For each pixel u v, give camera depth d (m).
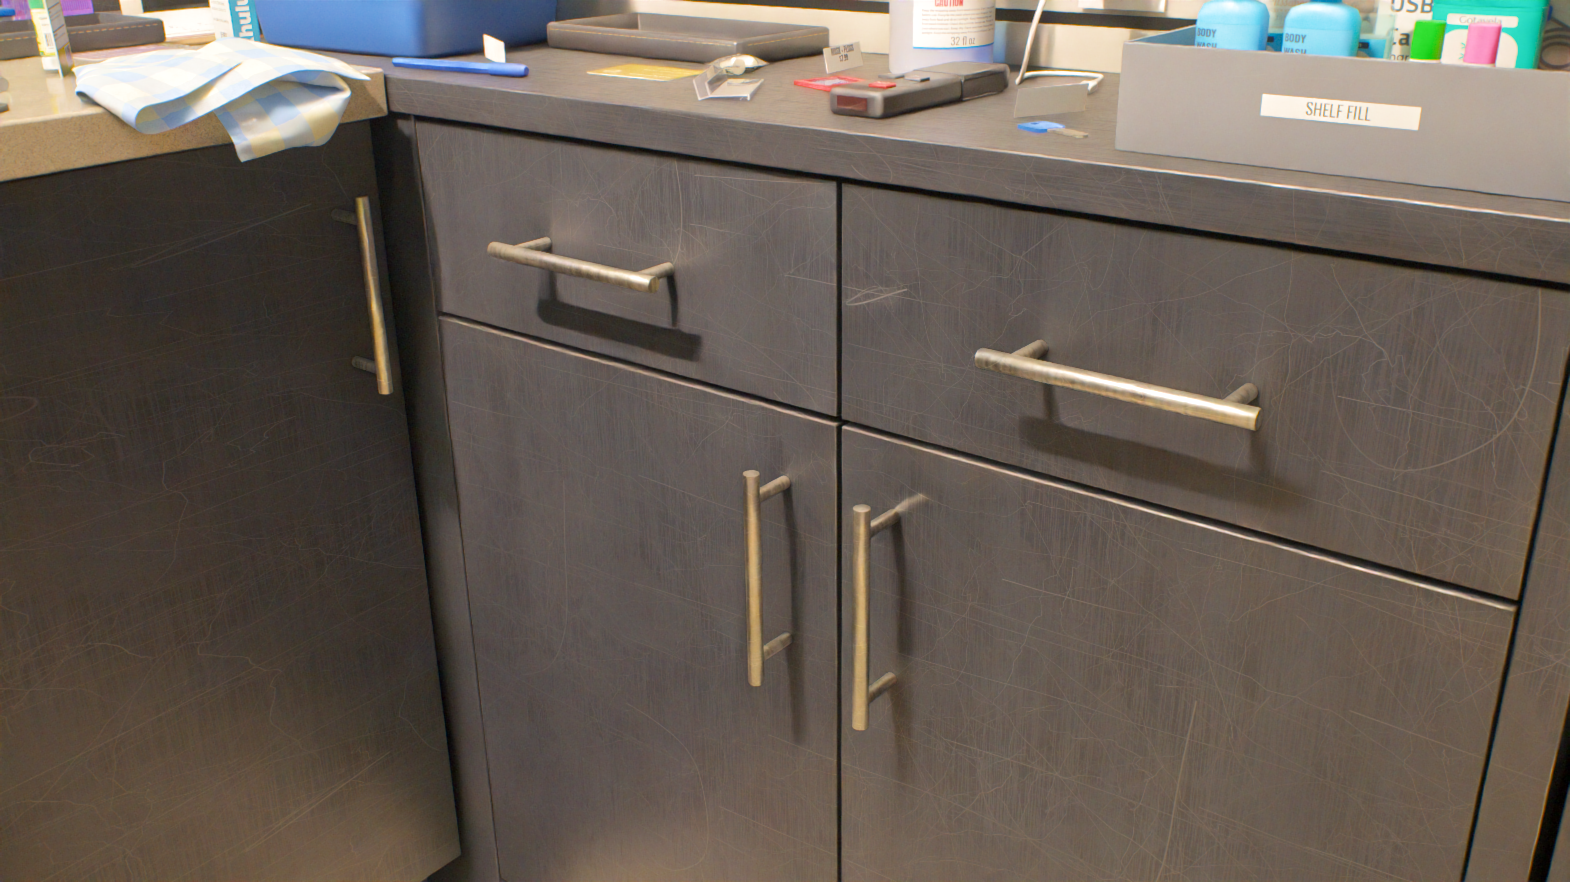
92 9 1.620
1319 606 0.787
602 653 1.216
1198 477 0.809
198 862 1.207
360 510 1.257
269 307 1.140
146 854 1.165
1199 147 0.778
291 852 1.283
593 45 1.251
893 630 0.995
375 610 1.296
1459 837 0.778
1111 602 0.873
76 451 1.041
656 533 1.123
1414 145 0.709
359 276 1.201
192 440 1.113
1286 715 0.821
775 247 0.954
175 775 1.170
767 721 1.109
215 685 1.180
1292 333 0.749
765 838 1.155
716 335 1.014
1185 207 0.758
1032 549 0.898
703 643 1.128
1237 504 0.799
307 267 1.159
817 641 1.046
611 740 1.247
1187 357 0.791
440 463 1.280
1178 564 0.835
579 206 1.062
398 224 1.209
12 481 1.009
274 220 1.126
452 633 1.356
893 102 0.918
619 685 1.215
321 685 1.267
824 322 0.947
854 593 0.946
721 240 0.983
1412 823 0.792
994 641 0.941
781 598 1.056
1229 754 0.853
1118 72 1.090
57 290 1.004
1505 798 0.752
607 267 1.006
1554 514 0.693
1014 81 1.060
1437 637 0.750
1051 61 1.122
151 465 1.090
